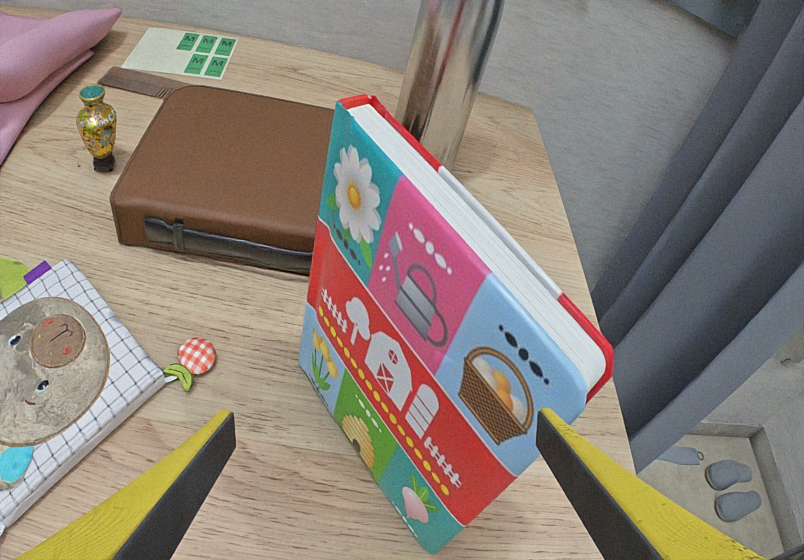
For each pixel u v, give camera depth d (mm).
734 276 647
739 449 1551
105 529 82
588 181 850
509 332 182
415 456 270
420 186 210
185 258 405
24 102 438
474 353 201
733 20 615
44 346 290
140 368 316
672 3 611
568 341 179
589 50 684
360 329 270
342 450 341
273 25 665
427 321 219
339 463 335
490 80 725
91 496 271
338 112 225
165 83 545
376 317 253
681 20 639
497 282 183
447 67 445
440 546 290
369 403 292
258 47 655
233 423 150
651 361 795
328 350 315
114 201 362
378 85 666
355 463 338
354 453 342
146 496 96
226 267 411
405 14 657
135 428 307
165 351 348
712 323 718
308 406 355
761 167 533
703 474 1447
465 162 602
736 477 1411
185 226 383
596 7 638
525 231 549
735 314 694
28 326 298
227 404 338
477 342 198
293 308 404
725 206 653
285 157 442
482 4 405
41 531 248
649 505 94
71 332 305
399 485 300
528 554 326
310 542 297
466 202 211
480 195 568
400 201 207
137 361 318
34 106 454
